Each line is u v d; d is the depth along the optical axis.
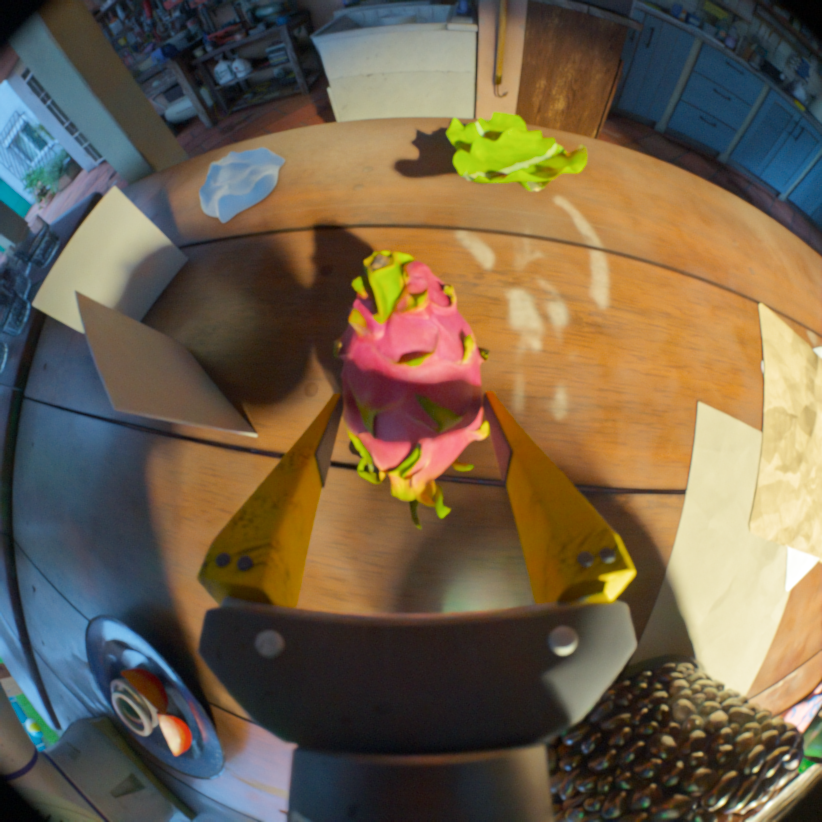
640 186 0.245
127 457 0.227
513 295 0.226
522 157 0.192
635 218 0.235
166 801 0.114
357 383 0.144
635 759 0.079
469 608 0.185
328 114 1.425
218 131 1.558
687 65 0.664
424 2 0.675
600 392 0.207
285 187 0.273
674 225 0.232
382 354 0.132
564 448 0.202
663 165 0.252
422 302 0.126
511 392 0.212
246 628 0.055
